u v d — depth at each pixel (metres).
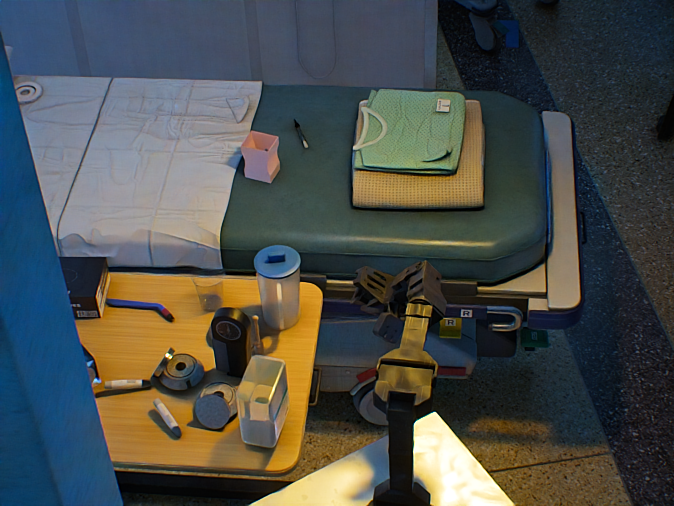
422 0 3.950
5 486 0.457
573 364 3.756
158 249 3.160
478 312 3.108
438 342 3.364
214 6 4.042
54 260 0.442
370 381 3.457
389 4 3.972
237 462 2.511
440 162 3.109
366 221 3.144
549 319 3.101
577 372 3.734
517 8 5.096
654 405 3.636
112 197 3.236
